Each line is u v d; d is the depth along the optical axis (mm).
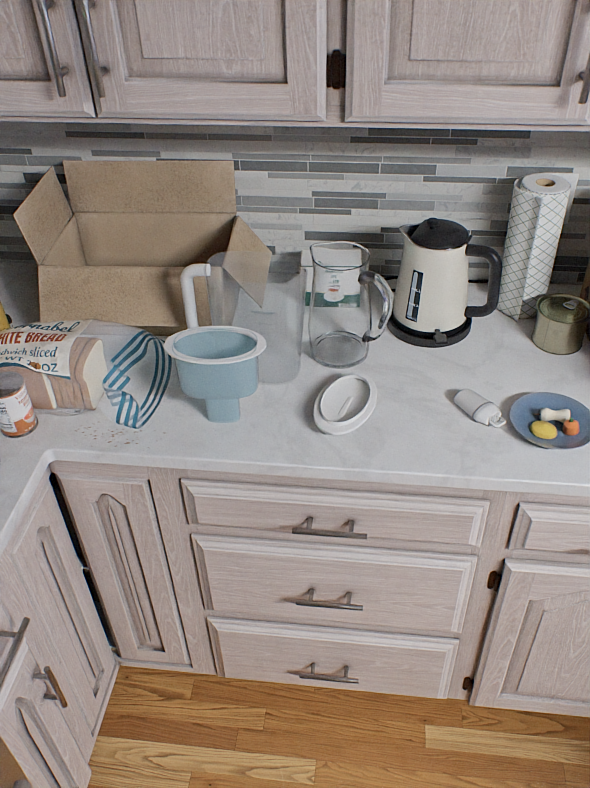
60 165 1624
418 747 1773
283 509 1337
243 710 1855
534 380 1409
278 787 1711
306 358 1482
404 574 1421
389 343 1513
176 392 1411
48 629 1411
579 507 1266
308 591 1497
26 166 1635
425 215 1598
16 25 1120
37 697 1327
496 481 1220
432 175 1538
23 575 1296
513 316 1564
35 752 1350
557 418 1293
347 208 1609
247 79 1138
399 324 1518
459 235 1404
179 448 1293
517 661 1587
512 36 1047
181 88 1150
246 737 1802
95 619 1655
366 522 1334
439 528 1320
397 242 1649
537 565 1368
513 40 1050
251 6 1062
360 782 1715
